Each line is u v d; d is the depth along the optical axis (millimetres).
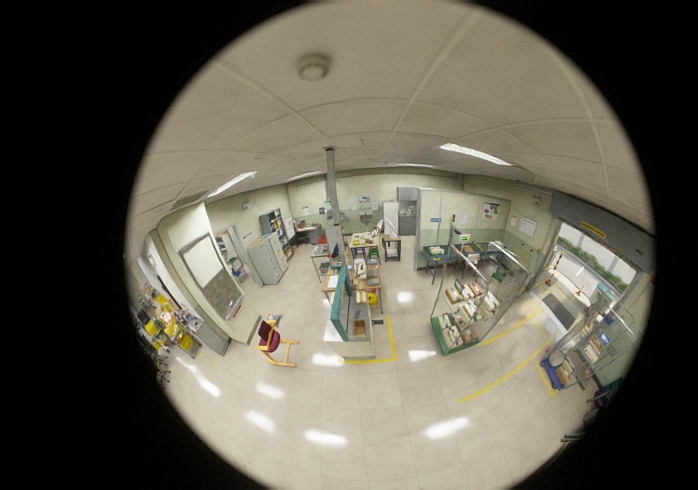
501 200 3155
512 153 829
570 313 1528
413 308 2834
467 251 3248
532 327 1792
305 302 2887
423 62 147
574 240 3953
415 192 5379
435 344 2065
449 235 3543
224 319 1155
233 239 3506
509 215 3367
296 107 317
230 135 224
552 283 2719
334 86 254
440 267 4043
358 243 3853
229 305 1345
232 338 1449
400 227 5784
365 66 170
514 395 831
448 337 1859
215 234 1479
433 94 337
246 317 1757
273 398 874
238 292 1688
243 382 831
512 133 466
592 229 693
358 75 214
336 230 1751
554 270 3263
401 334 2305
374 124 752
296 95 232
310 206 5318
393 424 908
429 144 1317
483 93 230
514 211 3122
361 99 391
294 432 515
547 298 2291
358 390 1376
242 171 841
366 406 1153
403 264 4252
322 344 2031
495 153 1049
